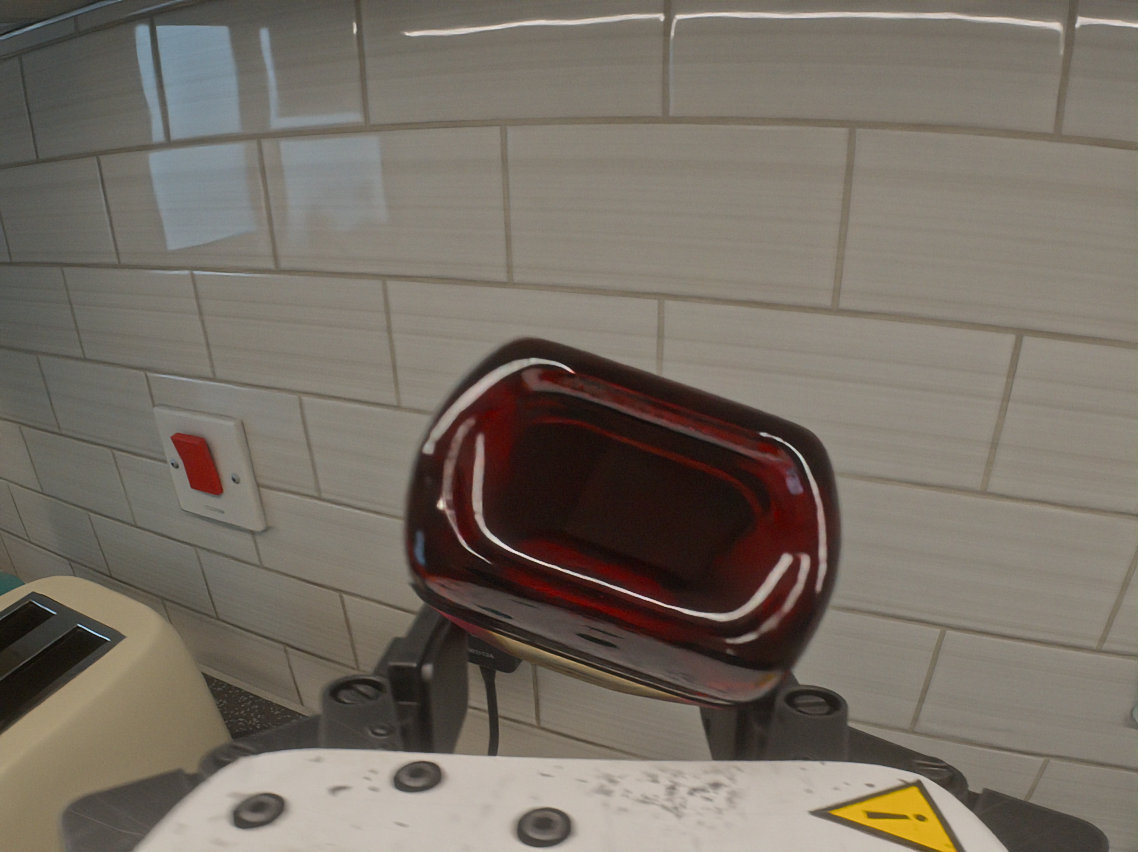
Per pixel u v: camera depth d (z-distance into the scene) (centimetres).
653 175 29.0
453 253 34.0
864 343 28.7
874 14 23.7
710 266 29.8
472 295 34.5
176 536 53.2
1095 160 22.8
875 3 23.5
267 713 56.1
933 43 23.3
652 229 30.0
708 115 27.3
